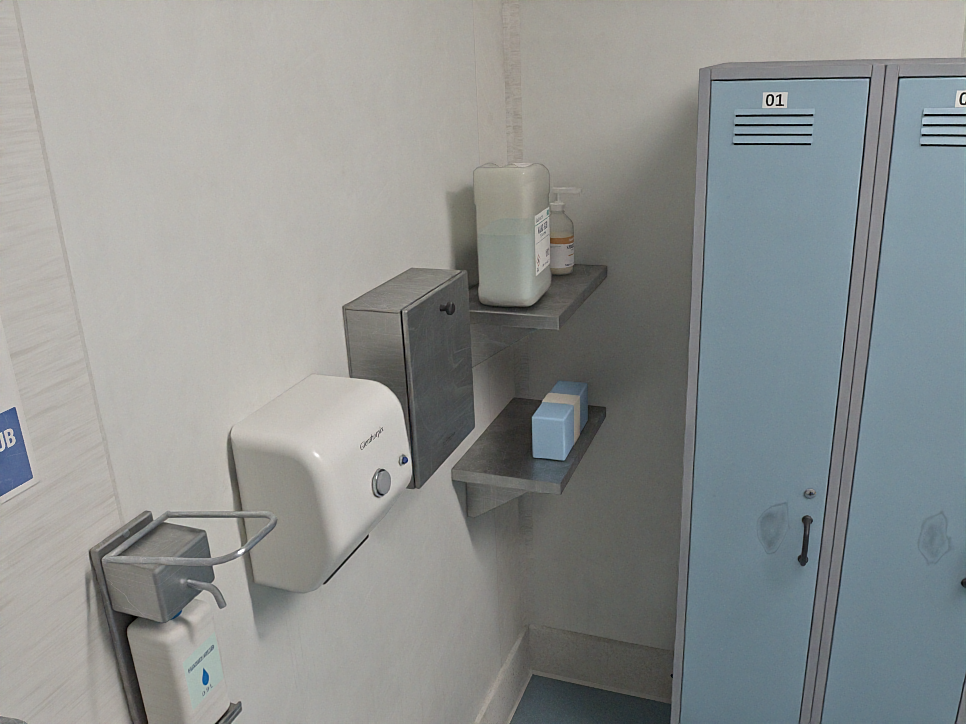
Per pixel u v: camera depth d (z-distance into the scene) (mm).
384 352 1410
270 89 1174
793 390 1577
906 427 1525
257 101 1149
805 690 1781
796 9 1800
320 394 1255
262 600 1261
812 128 1415
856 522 1618
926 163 1372
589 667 2568
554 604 2557
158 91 973
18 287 818
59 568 894
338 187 1368
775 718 1831
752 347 1577
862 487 1591
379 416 1248
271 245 1209
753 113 1438
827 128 1407
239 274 1146
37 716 879
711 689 1864
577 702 2517
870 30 1764
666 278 2101
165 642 948
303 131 1260
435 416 1516
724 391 1625
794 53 1831
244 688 1234
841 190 1432
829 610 1700
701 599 1796
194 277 1060
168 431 1039
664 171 2015
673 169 2006
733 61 1880
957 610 1604
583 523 2424
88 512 927
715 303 1574
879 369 1508
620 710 2477
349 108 1378
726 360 1603
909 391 1502
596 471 2353
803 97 1405
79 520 916
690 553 1769
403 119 1562
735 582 1754
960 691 1657
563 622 2568
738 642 1800
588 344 2234
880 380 1514
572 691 2561
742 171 1479
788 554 1691
